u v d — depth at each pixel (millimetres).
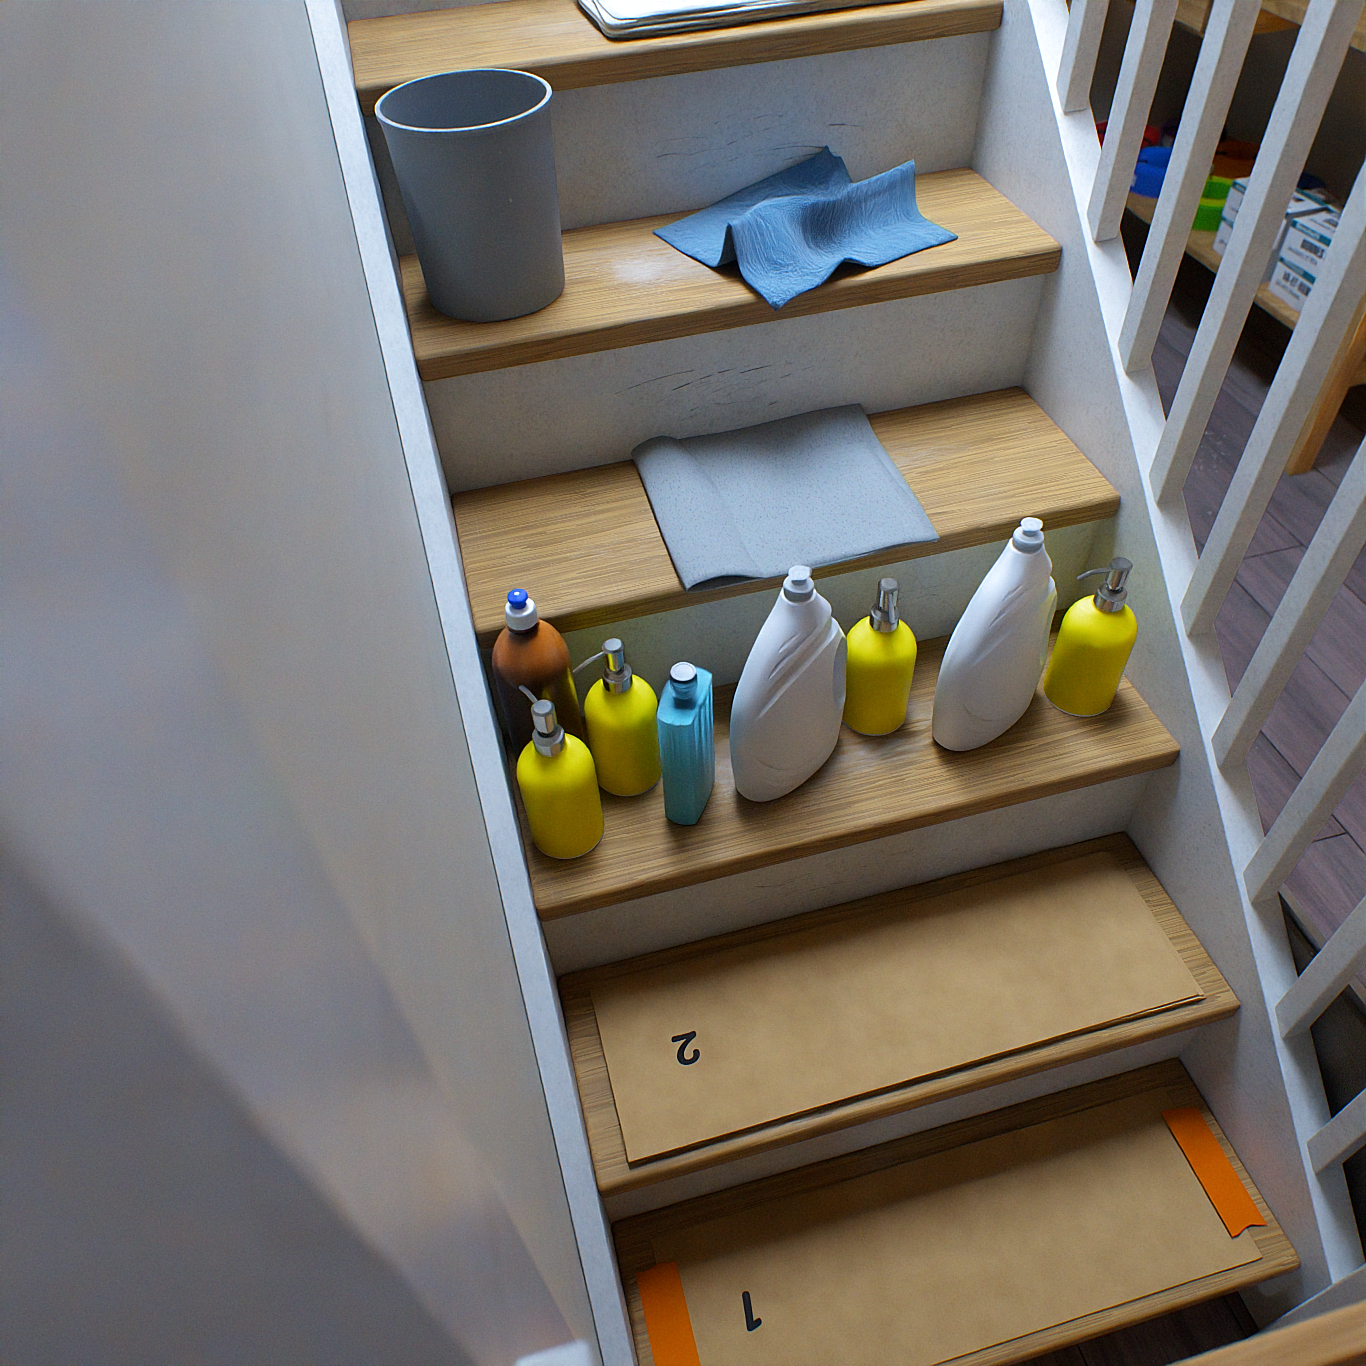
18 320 183
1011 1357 1124
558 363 1172
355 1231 273
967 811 1162
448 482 1245
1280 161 889
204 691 242
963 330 1277
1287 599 990
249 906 240
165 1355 303
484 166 1015
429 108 1110
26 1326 263
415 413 1056
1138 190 2856
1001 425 1296
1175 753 1188
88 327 218
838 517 1182
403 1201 329
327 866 326
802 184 1313
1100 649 1144
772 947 1241
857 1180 1250
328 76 1063
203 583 260
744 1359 1131
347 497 563
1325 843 1763
